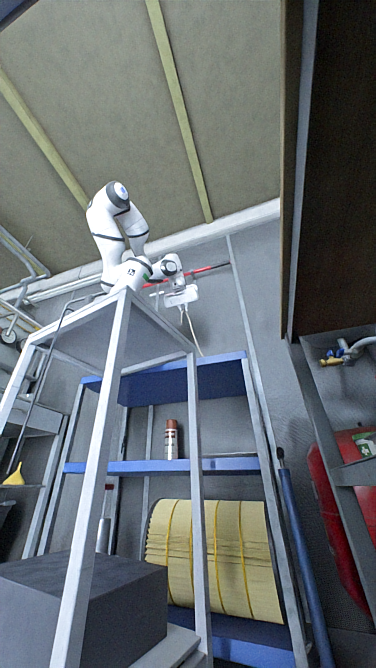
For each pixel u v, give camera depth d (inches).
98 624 14.07
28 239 94.55
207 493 42.23
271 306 58.17
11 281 114.12
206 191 78.77
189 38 51.87
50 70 55.98
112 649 14.31
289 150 12.69
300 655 18.69
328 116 11.51
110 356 18.97
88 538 12.58
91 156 70.57
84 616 11.30
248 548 25.36
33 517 47.41
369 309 23.99
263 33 51.24
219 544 26.83
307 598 27.48
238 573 24.71
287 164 13.24
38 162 71.96
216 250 77.23
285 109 11.32
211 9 48.69
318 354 48.02
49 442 60.72
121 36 51.69
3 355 66.80
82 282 94.84
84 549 12.24
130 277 36.14
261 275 64.62
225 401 49.82
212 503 31.58
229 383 42.31
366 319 25.42
